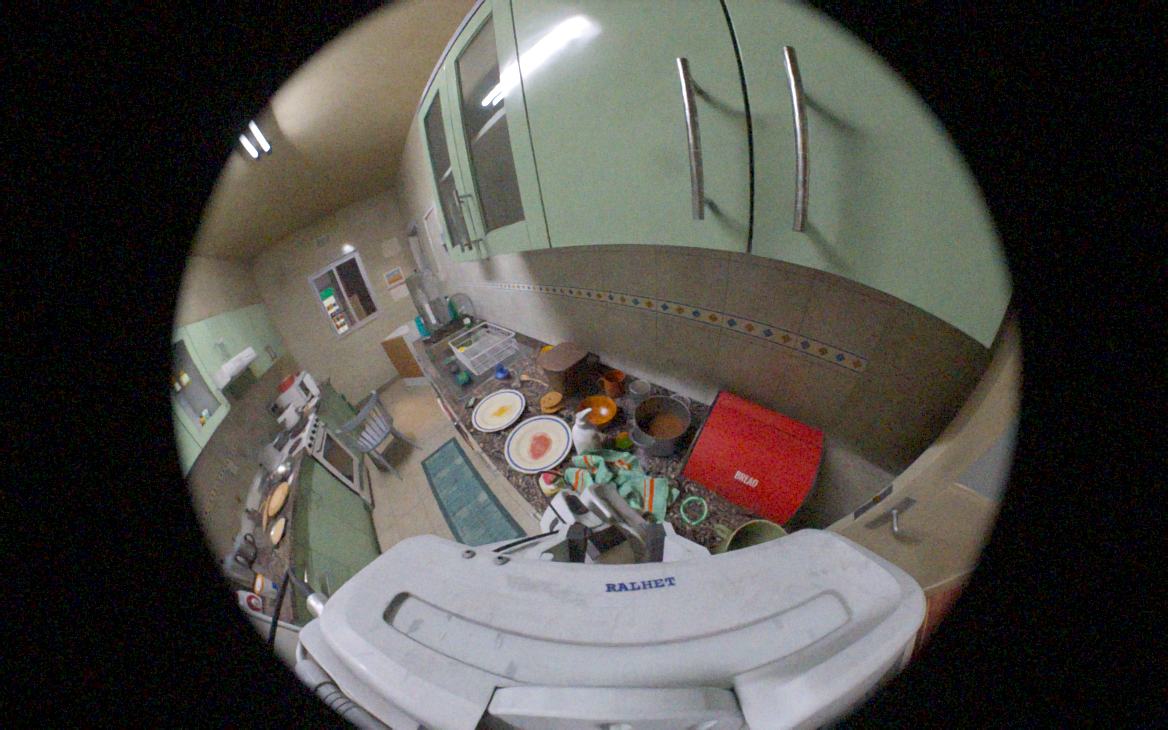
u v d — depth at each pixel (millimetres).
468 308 1837
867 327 282
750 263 417
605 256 672
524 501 1416
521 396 932
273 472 550
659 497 526
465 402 976
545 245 383
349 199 1424
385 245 2240
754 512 448
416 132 892
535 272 944
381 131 730
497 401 948
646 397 771
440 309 1555
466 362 1166
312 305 1626
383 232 2134
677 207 212
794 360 451
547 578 62
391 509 1306
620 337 833
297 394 1127
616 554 171
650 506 526
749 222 174
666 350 725
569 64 137
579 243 333
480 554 71
